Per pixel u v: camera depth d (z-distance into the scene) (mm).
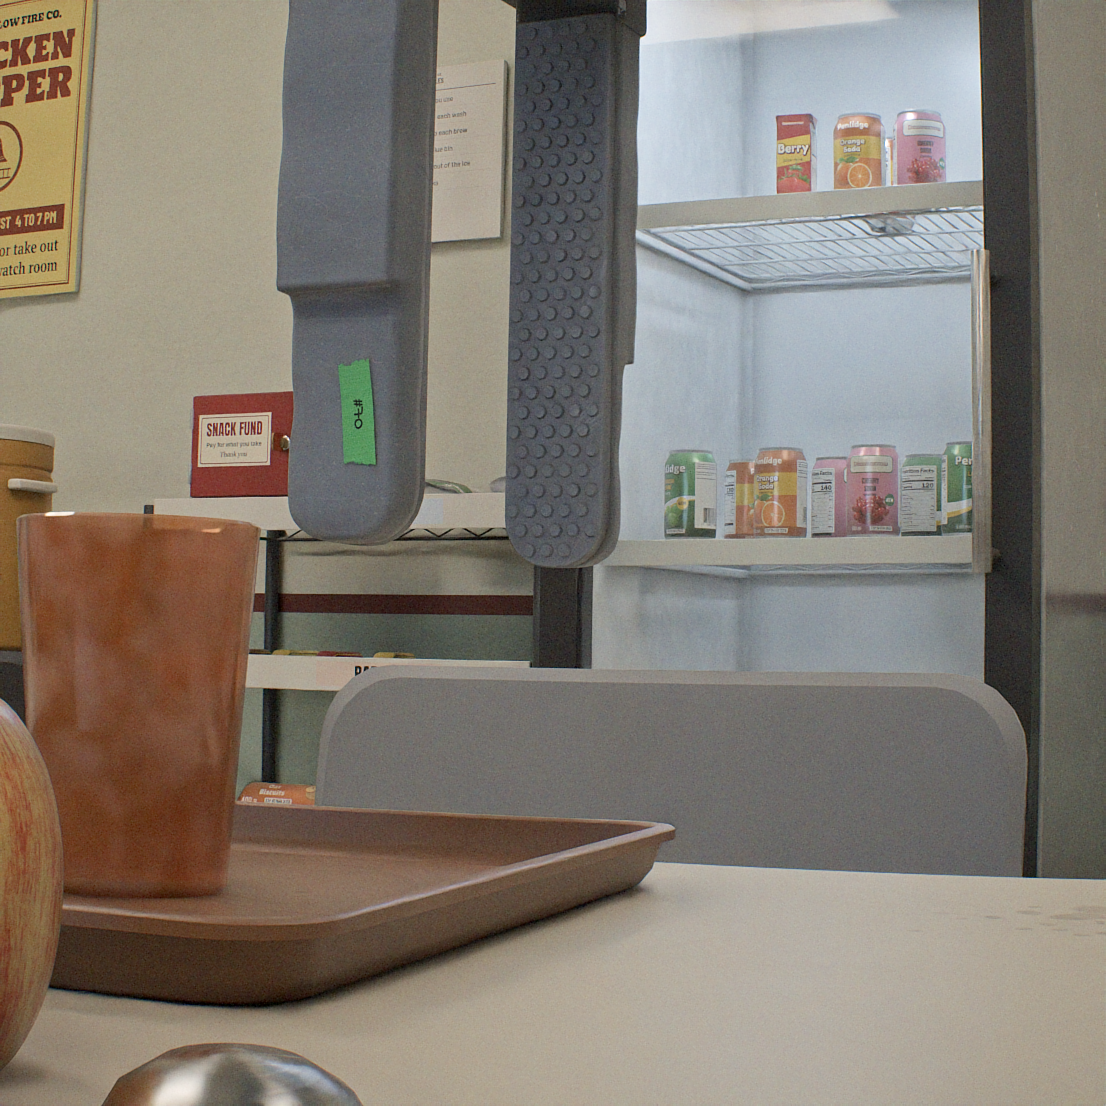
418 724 1247
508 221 3297
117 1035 388
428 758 1239
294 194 383
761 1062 381
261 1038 393
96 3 3700
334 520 379
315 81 384
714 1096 350
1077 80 2591
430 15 389
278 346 3458
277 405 3065
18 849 330
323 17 386
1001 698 1131
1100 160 2706
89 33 3685
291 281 382
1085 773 2516
